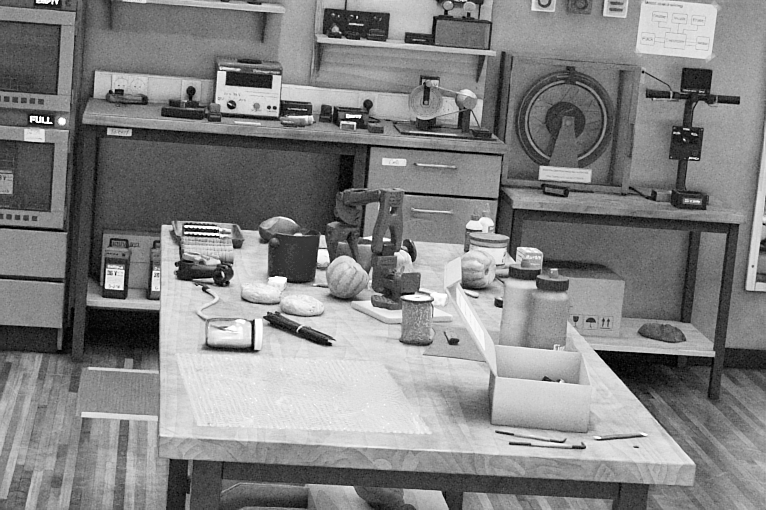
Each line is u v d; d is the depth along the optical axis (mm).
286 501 4878
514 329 3916
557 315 3818
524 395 3534
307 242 4617
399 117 7719
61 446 6220
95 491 5804
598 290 7582
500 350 3783
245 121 7270
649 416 3697
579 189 7632
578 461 3381
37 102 7165
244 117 7365
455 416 3578
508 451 3381
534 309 3831
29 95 7157
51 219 7248
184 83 7606
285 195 7804
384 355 3998
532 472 3377
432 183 7281
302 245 4613
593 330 7610
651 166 7929
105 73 7574
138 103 7494
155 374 7191
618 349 7484
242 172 7770
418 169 7266
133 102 7484
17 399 6714
